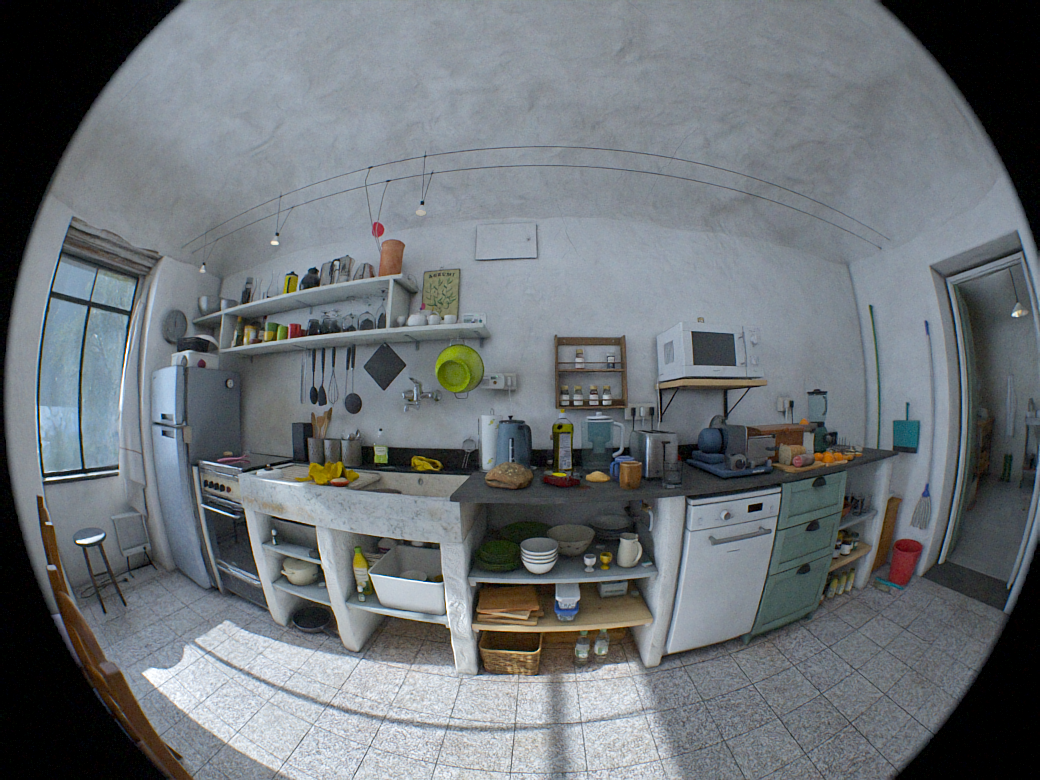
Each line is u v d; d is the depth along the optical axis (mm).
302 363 1594
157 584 843
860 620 803
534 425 1686
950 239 533
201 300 1474
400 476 1539
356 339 1573
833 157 1018
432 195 1662
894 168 713
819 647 801
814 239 1624
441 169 1542
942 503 757
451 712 843
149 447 1115
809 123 883
